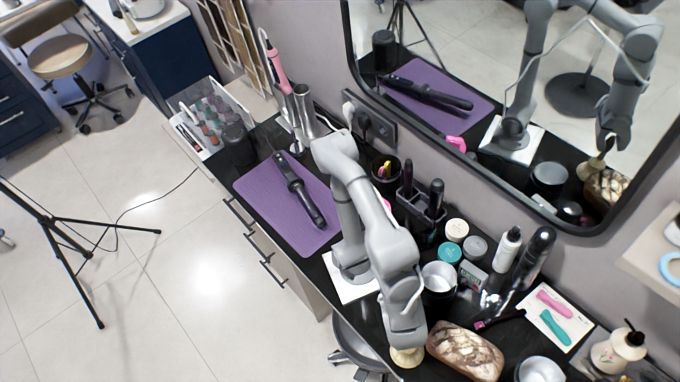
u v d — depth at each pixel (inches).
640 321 38.28
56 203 97.97
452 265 46.10
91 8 86.10
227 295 81.59
